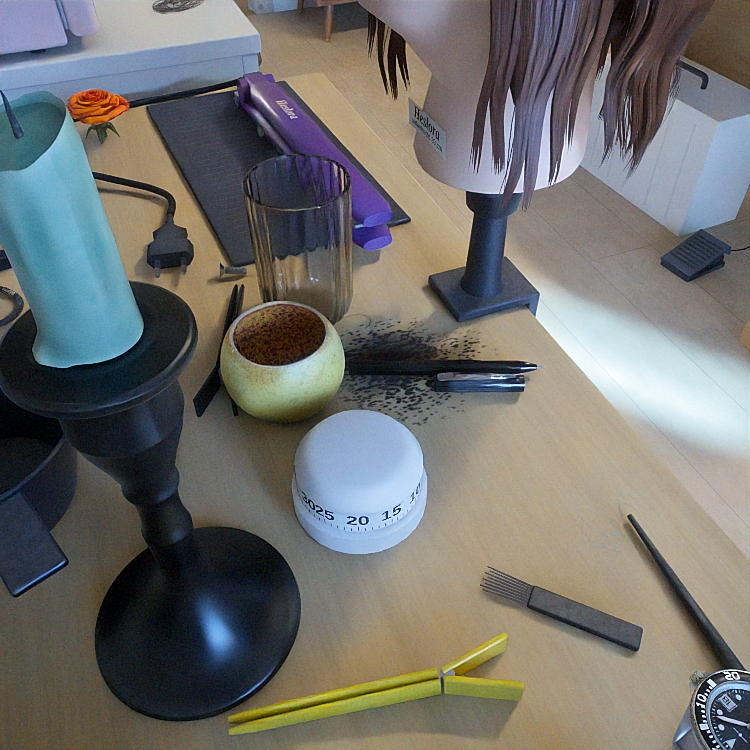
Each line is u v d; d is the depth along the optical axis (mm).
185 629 311
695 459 1370
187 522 284
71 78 732
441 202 2028
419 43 355
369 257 549
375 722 308
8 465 403
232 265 543
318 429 367
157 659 313
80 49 741
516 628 337
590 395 444
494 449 414
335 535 355
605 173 2079
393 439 361
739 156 1788
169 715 305
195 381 455
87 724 309
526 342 479
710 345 1597
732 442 1399
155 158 661
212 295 517
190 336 216
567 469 404
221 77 791
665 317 1666
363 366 450
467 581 355
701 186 1801
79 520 382
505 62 310
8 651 332
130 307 206
